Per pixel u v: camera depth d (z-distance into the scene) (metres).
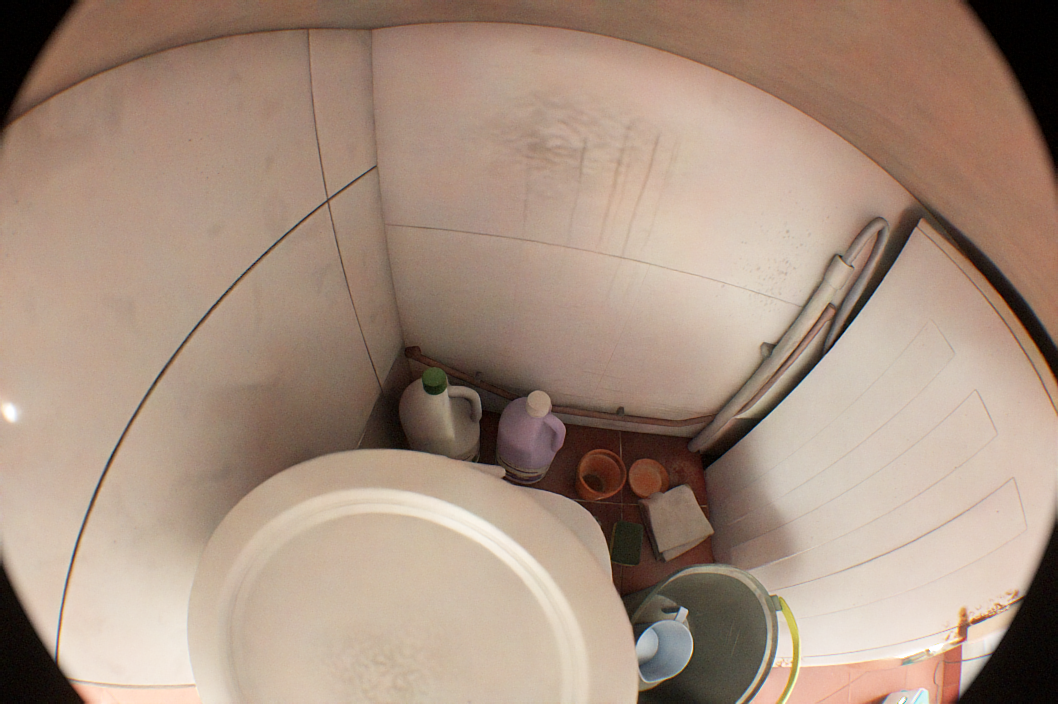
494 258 0.507
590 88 0.311
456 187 0.427
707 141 0.328
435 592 0.144
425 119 0.357
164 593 0.105
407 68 0.306
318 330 0.354
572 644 0.126
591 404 0.755
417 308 0.604
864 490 0.303
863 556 0.255
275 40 0.148
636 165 0.373
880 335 0.330
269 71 0.161
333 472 0.171
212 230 0.171
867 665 0.154
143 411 0.124
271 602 0.117
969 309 0.154
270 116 0.188
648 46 0.256
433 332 0.646
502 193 0.428
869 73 0.054
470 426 0.628
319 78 0.224
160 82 0.075
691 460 0.769
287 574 0.132
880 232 0.289
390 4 0.149
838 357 0.427
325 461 0.175
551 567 0.151
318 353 0.361
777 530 0.476
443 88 0.326
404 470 0.180
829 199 0.327
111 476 0.089
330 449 0.409
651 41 0.221
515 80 0.314
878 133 0.122
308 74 0.207
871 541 0.253
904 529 0.201
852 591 0.242
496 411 0.825
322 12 0.132
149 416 0.129
